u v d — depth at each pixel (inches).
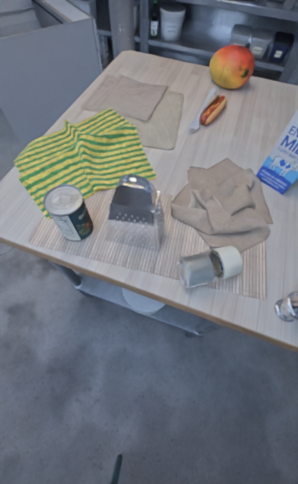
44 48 38.91
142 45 70.63
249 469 35.61
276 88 30.00
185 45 67.92
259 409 39.46
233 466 35.72
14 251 52.61
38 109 45.52
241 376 41.82
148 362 42.41
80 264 16.71
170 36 67.56
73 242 17.48
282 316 15.10
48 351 42.71
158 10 79.03
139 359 42.60
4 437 36.45
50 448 35.99
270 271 16.98
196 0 57.29
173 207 18.50
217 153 23.26
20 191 19.89
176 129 24.70
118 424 37.77
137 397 39.69
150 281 16.26
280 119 26.58
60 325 45.05
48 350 42.80
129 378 41.04
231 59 25.99
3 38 34.95
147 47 70.73
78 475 34.59
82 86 47.49
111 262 16.77
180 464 35.61
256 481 34.97
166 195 20.13
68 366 41.63
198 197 19.25
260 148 23.89
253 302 15.77
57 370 41.25
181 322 36.49
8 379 40.31
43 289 48.47
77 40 40.99
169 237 18.01
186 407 39.23
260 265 17.08
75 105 26.50
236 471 35.44
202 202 19.04
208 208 18.37
